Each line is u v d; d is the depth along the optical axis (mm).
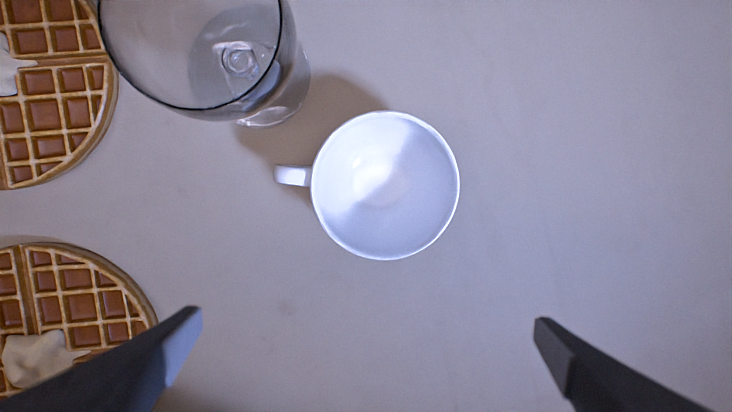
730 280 398
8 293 361
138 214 371
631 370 104
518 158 378
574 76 372
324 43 361
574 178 382
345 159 359
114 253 374
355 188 369
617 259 392
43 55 338
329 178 349
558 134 377
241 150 368
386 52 364
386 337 392
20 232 369
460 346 395
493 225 384
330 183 351
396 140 355
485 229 384
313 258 381
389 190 370
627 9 367
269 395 394
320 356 392
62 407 84
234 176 370
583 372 107
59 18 340
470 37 365
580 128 377
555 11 365
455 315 392
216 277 380
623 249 391
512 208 383
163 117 363
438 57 366
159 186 369
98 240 372
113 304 367
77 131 345
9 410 83
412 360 395
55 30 340
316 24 359
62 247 360
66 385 91
